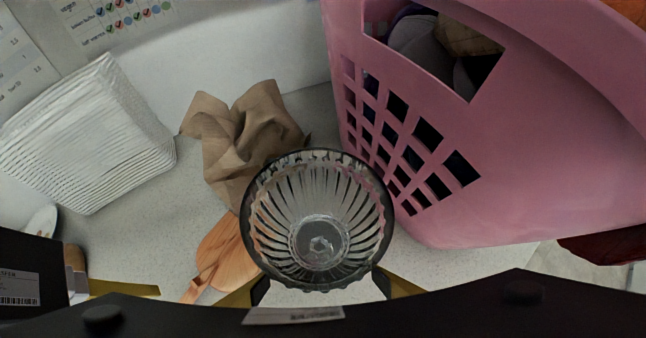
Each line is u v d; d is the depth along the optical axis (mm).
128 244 224
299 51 342
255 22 258
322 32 329
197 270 222
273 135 265
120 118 180
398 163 192
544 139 62
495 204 106
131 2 139
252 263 225
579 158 51
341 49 166
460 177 181
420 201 286
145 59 207
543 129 61
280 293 219
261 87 270
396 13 240
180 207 263
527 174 77
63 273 55
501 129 80
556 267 1065
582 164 51
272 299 214
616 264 70
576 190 57
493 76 70
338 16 139
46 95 133
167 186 278
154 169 269
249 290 84
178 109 302
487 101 80
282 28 289
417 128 267
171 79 255
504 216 105
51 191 159
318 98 399
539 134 63
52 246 55
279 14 265
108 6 124
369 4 214
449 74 161
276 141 260
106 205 250
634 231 77
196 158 309
